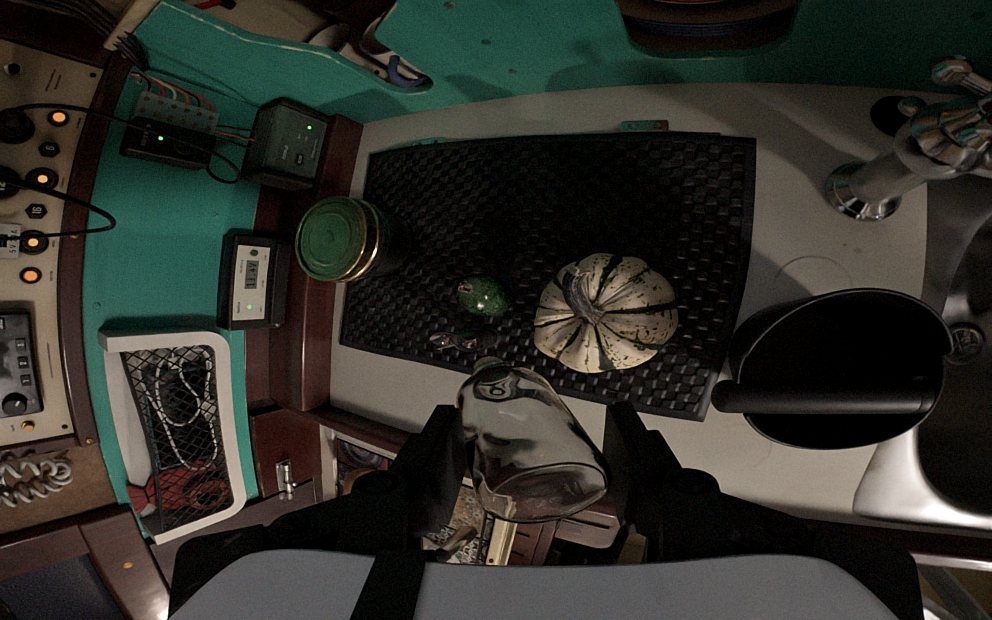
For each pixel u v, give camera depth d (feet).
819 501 0.742
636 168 0.946
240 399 1.375
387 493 0.239
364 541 0.187
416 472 0.269
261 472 1.441
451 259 1.218
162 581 0.952
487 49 0.821
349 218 1.057
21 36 0.463
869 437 0.501
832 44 0.530
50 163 0.658
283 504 1.546
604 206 0.995
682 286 0.915
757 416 0.642
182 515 1.003
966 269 0.847
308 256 1.154
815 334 0.762
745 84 0.793
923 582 2.090
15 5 0.417
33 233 0.669
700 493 0.219
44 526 0.684
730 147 0.830
